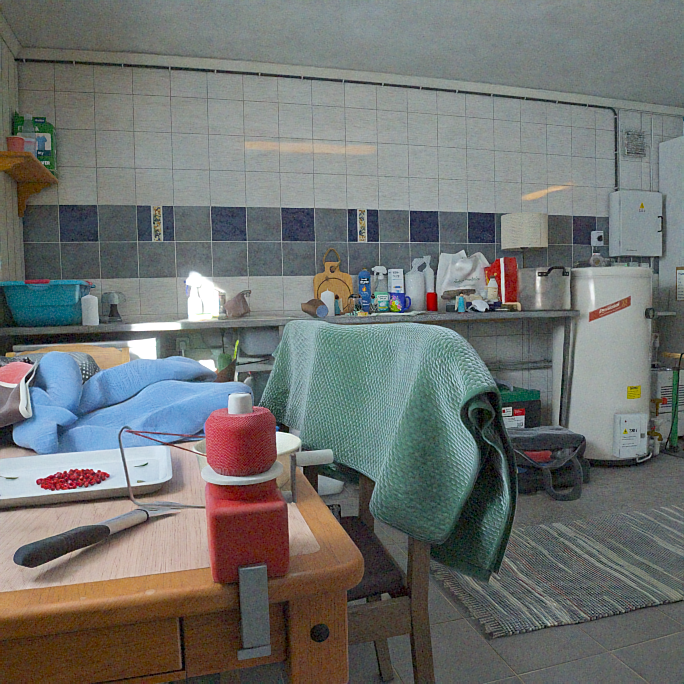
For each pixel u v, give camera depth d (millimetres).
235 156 3200
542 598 1851
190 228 3160
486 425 957
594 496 2814
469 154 3592
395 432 1070
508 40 2946
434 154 3527
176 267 3154
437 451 1057
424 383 1054
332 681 622
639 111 3924
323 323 1531
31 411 1122
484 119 3606
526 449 2928
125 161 3042
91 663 569
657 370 3800
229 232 3220
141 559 623
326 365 1472
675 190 3878
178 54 3026
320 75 3288
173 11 2564
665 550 2160
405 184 3488
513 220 3441
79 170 2982
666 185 3951
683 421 3834
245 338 2799
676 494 2789
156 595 550
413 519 1047
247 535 563
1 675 545
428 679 1103
